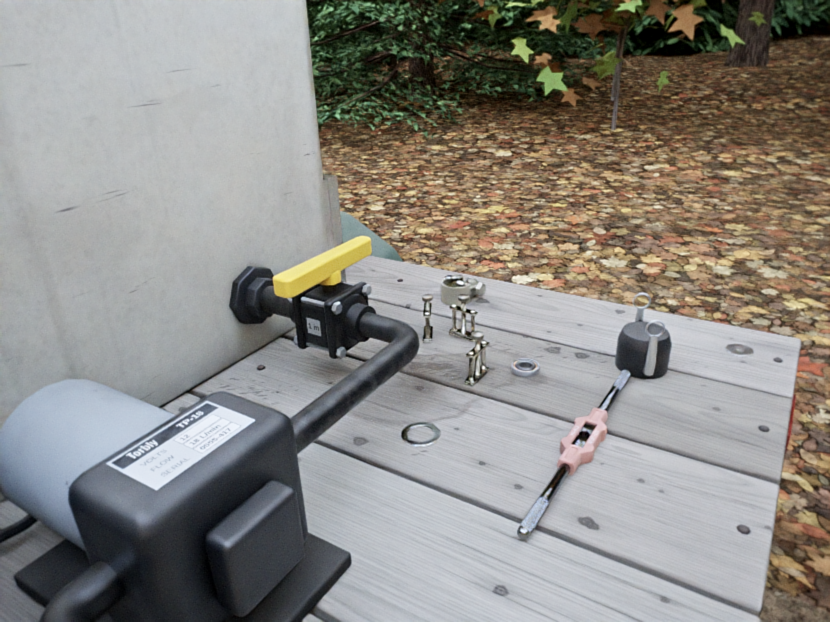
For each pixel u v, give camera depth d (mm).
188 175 627
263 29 671
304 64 736
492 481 542
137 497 340
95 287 567
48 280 529
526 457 570
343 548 479
